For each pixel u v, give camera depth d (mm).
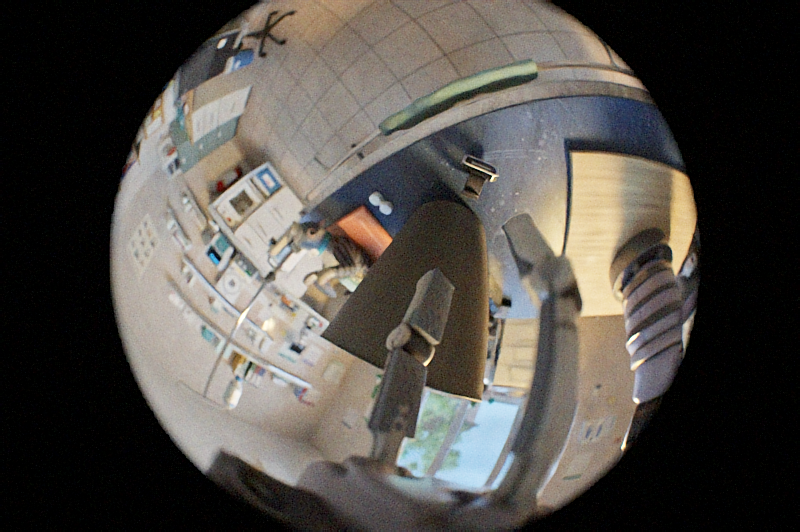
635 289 129
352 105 849
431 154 272
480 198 296
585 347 1038
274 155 1406
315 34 395
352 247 486
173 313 725
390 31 400
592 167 141
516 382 961
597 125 99
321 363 2189
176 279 830
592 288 277
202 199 1114
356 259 498
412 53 506
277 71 635
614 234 175
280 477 457
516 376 995
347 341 164
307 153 1270
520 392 959
